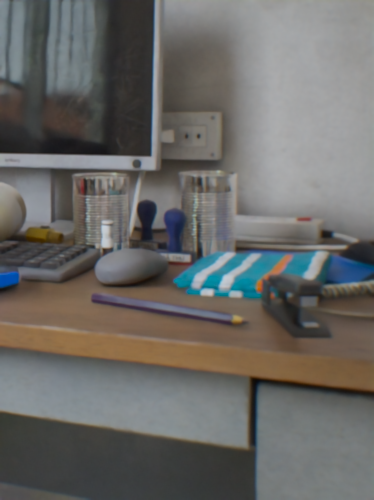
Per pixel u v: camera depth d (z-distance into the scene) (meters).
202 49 1.548
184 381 0.928
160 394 0.940
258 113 1.516
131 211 1.623
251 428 0.911
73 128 1.482
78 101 1.478
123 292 1.100
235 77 1.528
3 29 1.534
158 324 0.949
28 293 1.101
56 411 0.992
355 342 0.873
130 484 1.608
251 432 0.911
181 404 0.931
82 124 1.476
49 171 1.584
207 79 1.548
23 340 0.957
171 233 1.268
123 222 1.294
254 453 1.511
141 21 1.432
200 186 1.299
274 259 1.179
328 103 1.468
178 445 1.566
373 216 1.452
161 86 1.432
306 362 0.836
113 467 1.620
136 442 1.598
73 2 1.481
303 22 1.475
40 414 1.001
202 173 1.359
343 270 1.193
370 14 1.432
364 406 0.856
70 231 1.498
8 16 1.530
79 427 1.642
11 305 1.041
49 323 0.958
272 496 0.899
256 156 1.523
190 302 1.044
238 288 1.075
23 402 1.008
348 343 0.870
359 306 1.016
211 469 1.544
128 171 1.619
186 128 1.534
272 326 0.935
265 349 0.854
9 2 1.529
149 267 1.134
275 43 1.496
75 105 1.481
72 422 0.986
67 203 1.674
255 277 1.092
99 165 1.465
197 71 1.554
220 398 0.914
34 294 1.095
